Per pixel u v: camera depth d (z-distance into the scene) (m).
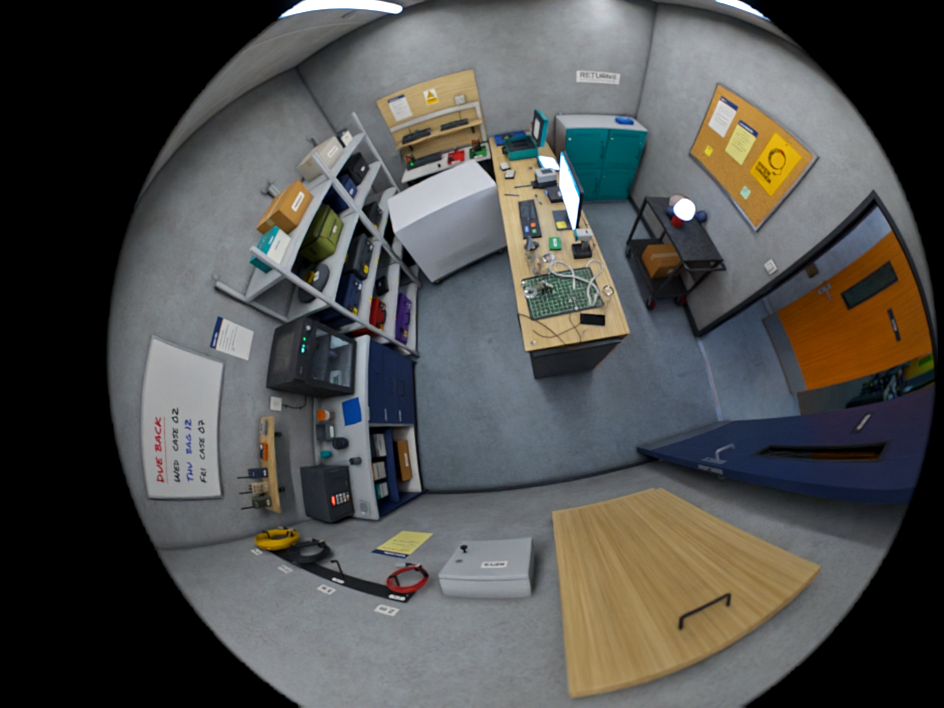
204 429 0.467
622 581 0.420
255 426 0.806
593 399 2.020
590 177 2.276
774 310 1.948
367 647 0.225
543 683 0.181
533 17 0.718
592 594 0.399
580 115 1.765
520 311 1.305
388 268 2.048
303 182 1.128
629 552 0.544
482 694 0.153
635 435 1.891
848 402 1.485
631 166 2.100
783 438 0.731
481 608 0.450
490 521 1.159
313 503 0.947
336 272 1.184
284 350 0.949
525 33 0.884
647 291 2.270
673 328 2.131
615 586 0.408
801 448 0.550
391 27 0.563
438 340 2.315
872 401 0.960
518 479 1.881
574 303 1.288
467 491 1.826
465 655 0.265
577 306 1.281
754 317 2.066
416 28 0.656
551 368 1.778
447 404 2.122
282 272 0.757
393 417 1.673
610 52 1.029
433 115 1.580
